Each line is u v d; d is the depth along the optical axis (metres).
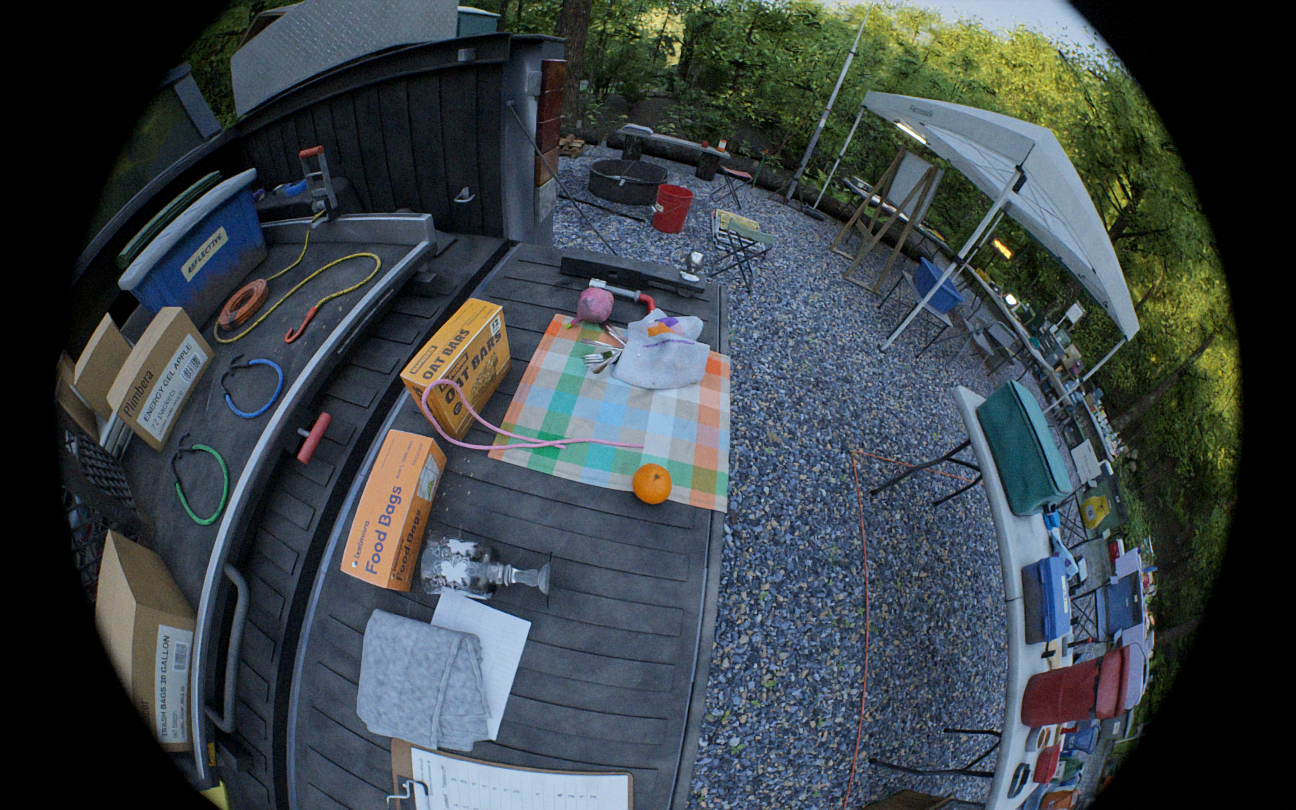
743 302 2.264
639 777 0.268
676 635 0.392
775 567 1.270
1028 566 0.597
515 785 0.228
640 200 2.866
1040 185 0.838
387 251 0.574
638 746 0.298
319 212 0.496
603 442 0.525
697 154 4.015
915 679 1.017
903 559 1.390
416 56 0.355
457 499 0.436
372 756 0.191
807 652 1.083
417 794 0.176
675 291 0.792
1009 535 0.695
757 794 0.710
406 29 0.306
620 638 0.381
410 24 0.302
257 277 0.465
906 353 2.499
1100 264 0.877
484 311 0.451
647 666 0.362
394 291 0.539
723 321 0.770
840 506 1.508
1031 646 0.464
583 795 0.238
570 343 0.632
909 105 1.736
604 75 5.036
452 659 0.295
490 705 0.291
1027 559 0.653
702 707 0.341
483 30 2.043
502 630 0.352
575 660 0.351
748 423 1.680
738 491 1.447
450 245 0.760
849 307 2.641
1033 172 0.809
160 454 0.185
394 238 0.583
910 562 1.385
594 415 0.555
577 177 3.149
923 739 0.809
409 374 0.370
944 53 6.401
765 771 0.779
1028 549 0.677
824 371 2.048
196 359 0.275
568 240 2.321
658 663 0.367
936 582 1.336
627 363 0.602
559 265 0.771
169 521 0.155
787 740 0.862
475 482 0.456
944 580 1.347
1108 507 1.147
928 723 0.866
